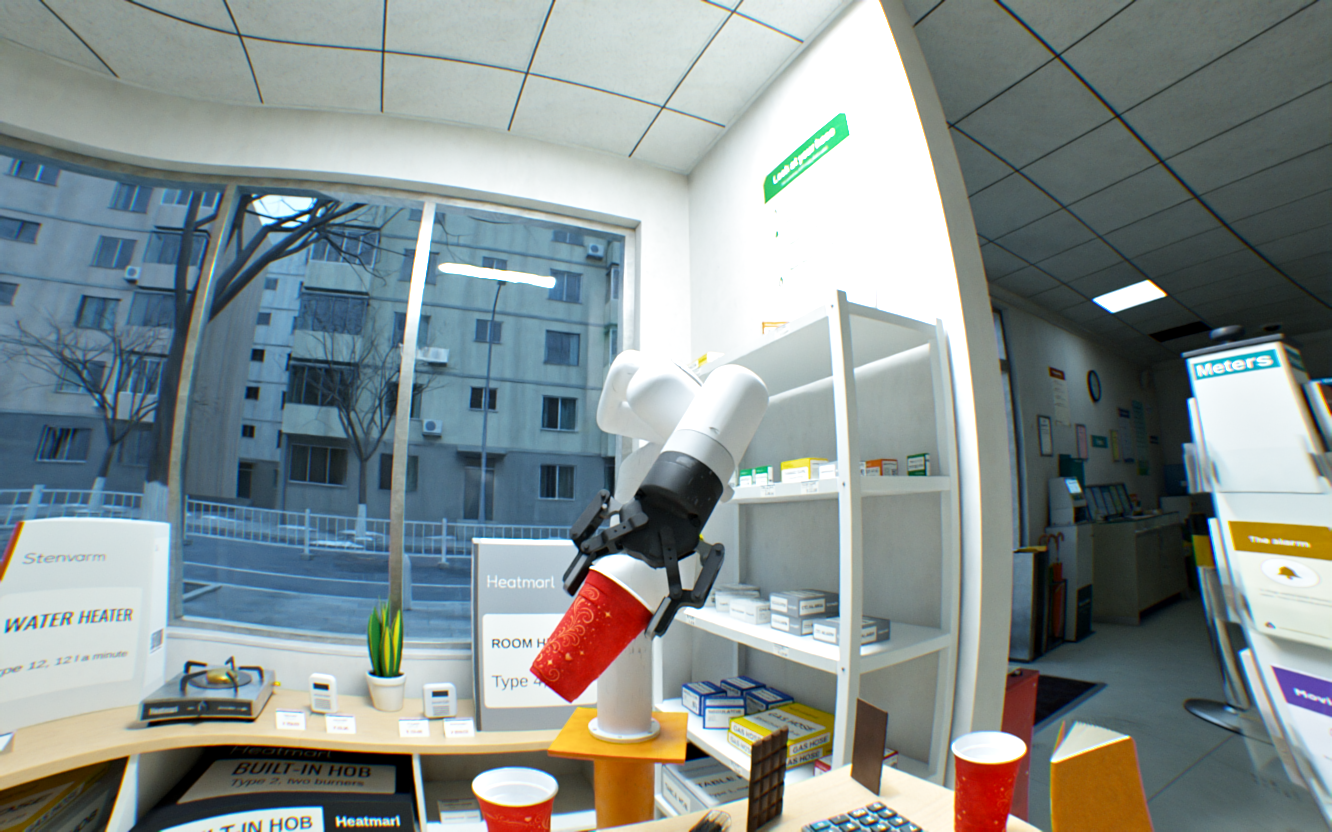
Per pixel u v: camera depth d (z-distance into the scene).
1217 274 3.075
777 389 1.743
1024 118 1.924
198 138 1.702
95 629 1.142
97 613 1.150
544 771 1.802
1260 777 1.480
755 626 1.319
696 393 0.633
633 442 2.366
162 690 1.113
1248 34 1.443
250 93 1.750
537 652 1.579
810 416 1.675
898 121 1.350
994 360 1.194
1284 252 2.774
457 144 2.198
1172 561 3.644
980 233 3.016
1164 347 4.812
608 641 0.445
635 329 2.457
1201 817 1.286
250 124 1.808
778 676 1.670
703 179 2.492
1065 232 2.819
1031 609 2.919
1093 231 2.730
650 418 0.631
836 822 0.463
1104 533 3.543
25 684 1.076
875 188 1.447
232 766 1.208
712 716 1.452
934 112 1.330
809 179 1.738
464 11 1.571
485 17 1.615
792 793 0.575
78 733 1.028
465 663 1.858
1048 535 3.209
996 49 1.582
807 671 1.543
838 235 1.595
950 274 1.198
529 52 1.818
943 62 1.716
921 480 1.078
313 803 1.126
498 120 2.213
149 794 1.041
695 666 2.182
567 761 1.845
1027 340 3.821
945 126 1.338
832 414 1.581
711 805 1.323
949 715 1.018
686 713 0.948
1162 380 5.382
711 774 1.538
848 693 0.912
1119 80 1.604
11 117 1.466
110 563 1.184
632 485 0.958
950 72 1.761
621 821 0.775
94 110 1.557
